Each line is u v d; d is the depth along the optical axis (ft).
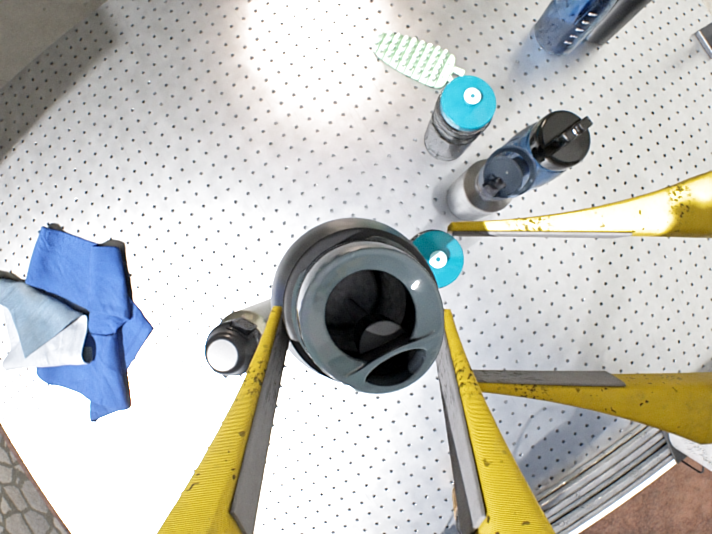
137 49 2.136
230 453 0.279
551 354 2.110
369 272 1.144
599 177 2.086
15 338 2.180
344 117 2.114
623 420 2.106
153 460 2.177
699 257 2.077
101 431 2.183
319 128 2.119
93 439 2.185
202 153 2.137
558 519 2.085
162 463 2.176
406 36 2.033
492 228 0.481
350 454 2.147
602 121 2.079
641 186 2.080
